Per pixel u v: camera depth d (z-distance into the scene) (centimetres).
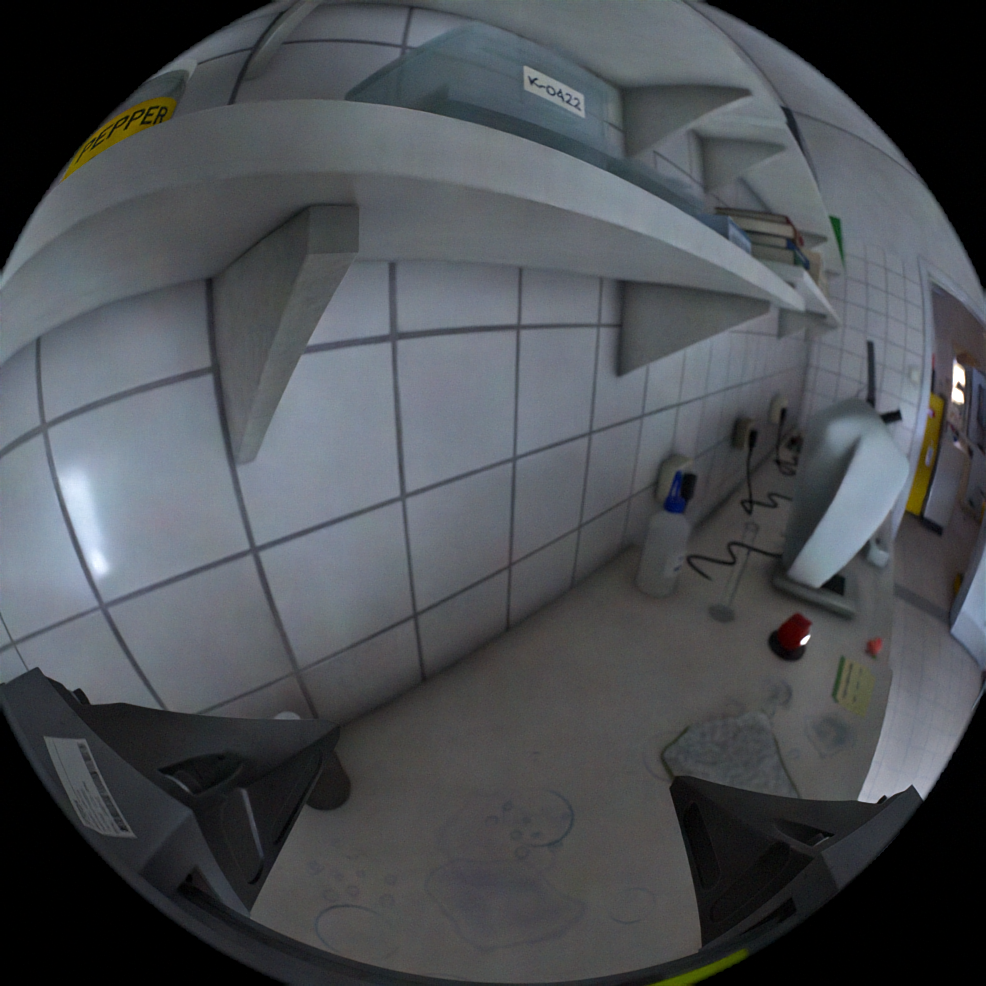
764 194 80.1
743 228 56.2
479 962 18.6
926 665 117.7
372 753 42.1
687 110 34.7
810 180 55.1
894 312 140.5
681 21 13.6
